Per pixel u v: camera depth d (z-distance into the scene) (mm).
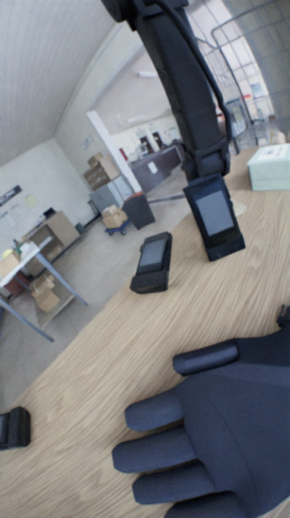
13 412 145
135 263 1909
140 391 145
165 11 59
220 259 231
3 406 1057
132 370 169
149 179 4310
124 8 62
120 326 232
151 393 138
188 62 114
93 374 186
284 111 922
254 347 105
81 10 614
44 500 58
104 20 860
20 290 3532
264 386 77
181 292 225
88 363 204
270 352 93
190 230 333
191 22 1157
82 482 77
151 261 259
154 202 3346
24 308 2676
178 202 2688
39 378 217
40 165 3764
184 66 118
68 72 1623
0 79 1000
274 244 192
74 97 2316
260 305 148
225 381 97
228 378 98
